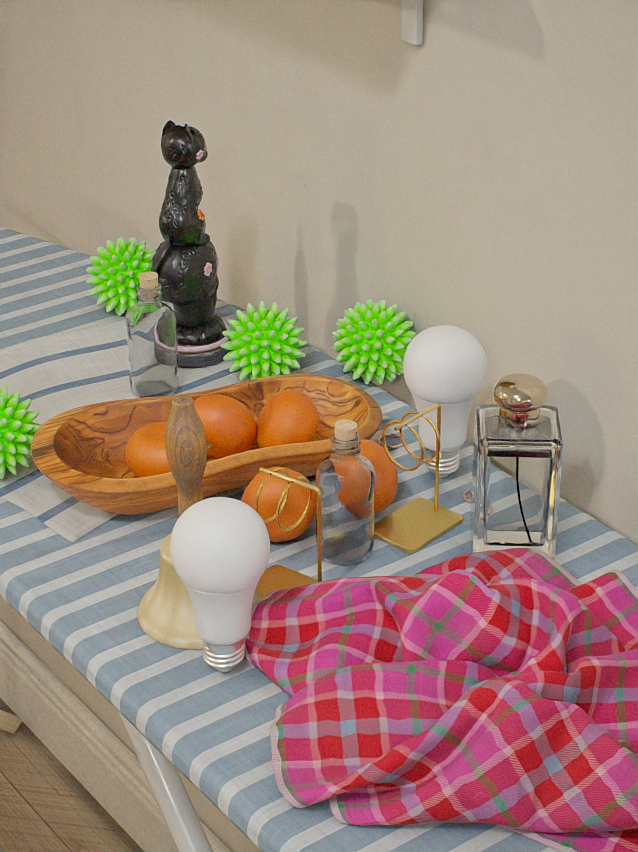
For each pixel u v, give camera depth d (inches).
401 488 51.47
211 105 63.20
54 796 91.34
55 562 48.17
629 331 48.97
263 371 55.94
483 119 51.35
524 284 52.04
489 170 51.80
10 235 67.63
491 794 38.25
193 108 64.26
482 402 55.38
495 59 50.16
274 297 63.57
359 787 39.14
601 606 45.25
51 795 91.41
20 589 47.17
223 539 41.13
